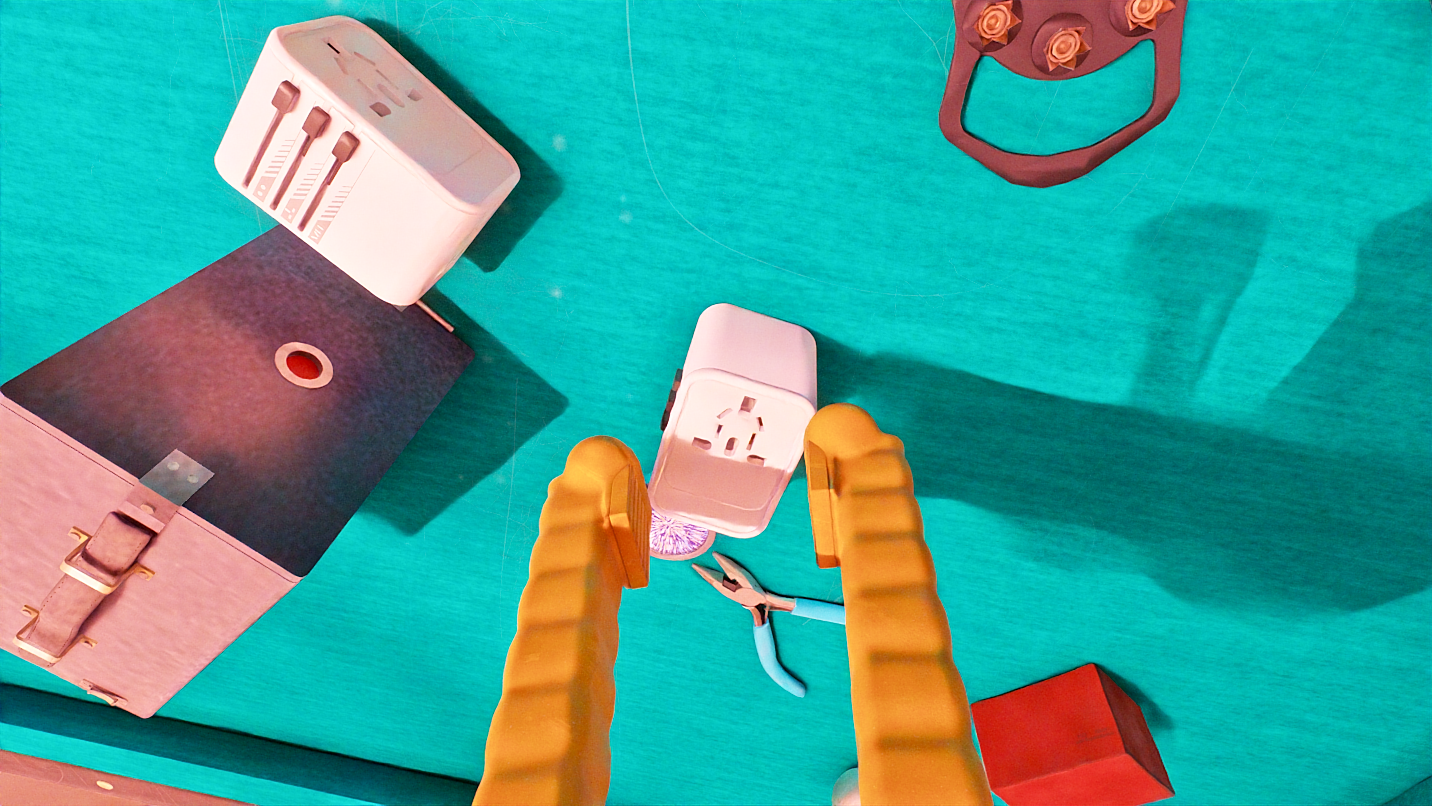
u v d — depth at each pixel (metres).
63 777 0.579
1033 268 0.251
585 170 0.253
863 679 0.149
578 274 0.278
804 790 0.498
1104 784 0.349
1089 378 0.274
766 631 0.384
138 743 0.544
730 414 0.245
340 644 0.470
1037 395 0.281
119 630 0.234
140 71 0.254
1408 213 0.223
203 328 0.220
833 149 0.236
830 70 0.222
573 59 0.231
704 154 0.243
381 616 0.443
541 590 0.191
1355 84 0.205
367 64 0.221
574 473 0.233
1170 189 0.229
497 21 0.228
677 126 0.239
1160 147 0.222
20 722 0.542
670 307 0.281
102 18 0.245
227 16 0.239
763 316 0.275
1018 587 0.347
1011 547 0.332
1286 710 0.374
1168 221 0.235
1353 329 0.248
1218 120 0.215
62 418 0.179
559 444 0.334
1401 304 0.240
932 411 0.293
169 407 0.200
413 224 0.219
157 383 0.201
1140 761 0.339
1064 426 0.288
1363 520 0.295
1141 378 0.271
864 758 0.135
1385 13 0.194
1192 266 0.243
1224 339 0.257
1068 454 0.296
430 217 0.216
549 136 0.247
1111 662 0.371
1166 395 0.273
